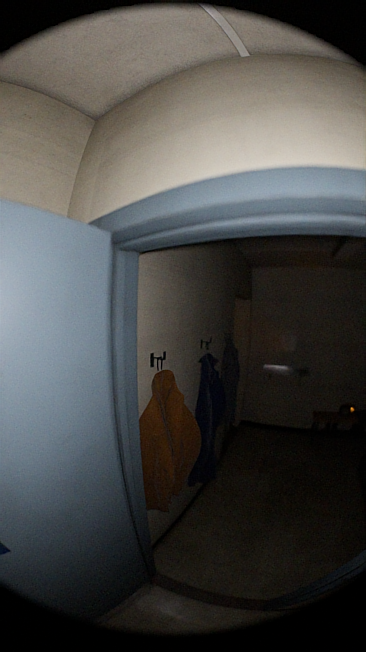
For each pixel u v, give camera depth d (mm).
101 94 289
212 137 216
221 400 1263
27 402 195
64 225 233
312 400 2324
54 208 396
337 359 2141
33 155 294
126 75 226
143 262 723
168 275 872
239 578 413
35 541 116
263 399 2747
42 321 220
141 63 183
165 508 714
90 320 292
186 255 1008
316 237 1327
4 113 150
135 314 456
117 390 396
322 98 95
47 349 227
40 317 217
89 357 292
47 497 182
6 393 170
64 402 247
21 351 194
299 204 183
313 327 2350
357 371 1948
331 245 1407
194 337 1131
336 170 131
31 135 260
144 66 197
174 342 943
